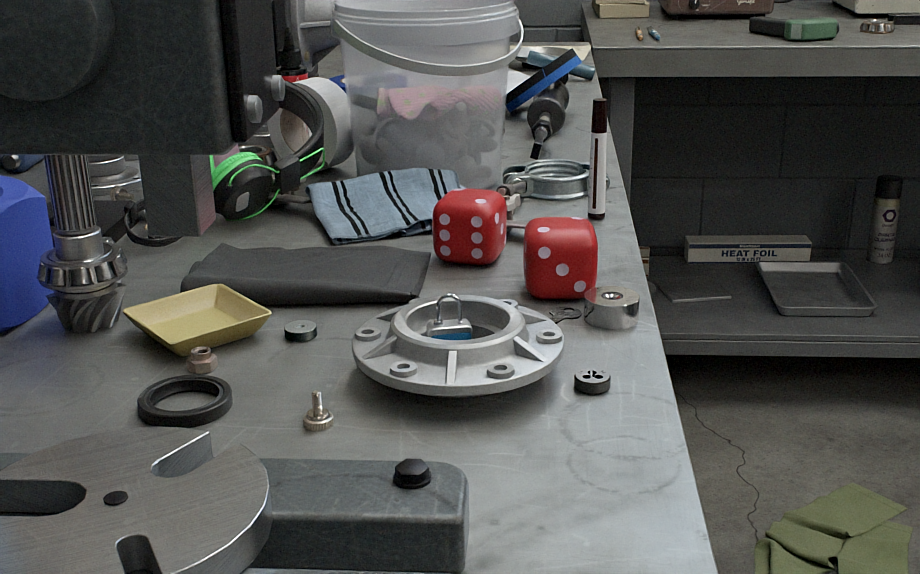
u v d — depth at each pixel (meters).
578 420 0.720
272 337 0.850
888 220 2.855
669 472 0.658
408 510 0.561
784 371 2.816
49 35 0.403
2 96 0.429
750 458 2.419
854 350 2.496
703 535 0.597
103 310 0.857
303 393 0.762
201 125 0.428
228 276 0.944
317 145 1.143
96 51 0.406
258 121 0.438
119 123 0.430
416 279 0.950
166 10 0.413
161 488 0.546
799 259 2.907
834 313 2.574
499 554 0.584
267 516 0.537
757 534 2.151
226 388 0.748
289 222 1.115
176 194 0.463
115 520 0.520
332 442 0.698
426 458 0.678
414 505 0.565
